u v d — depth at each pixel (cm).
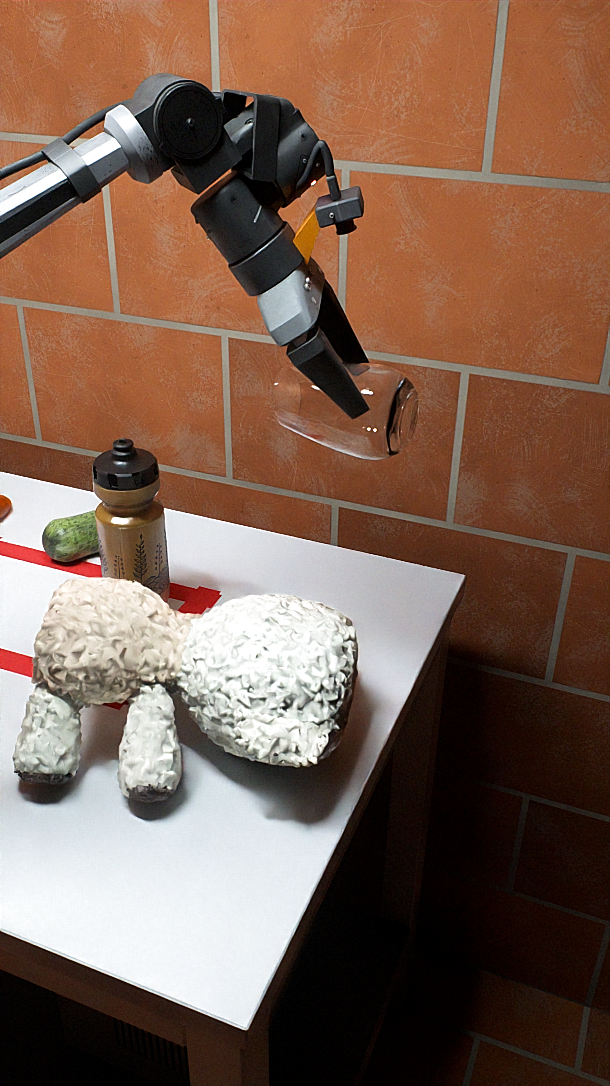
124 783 81.1
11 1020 130.0
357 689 97.7
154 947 72.0
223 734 82.5
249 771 87.6
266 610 84.8
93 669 81.6
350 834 89.7
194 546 121.0
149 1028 73.7
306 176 74.0
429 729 122.8
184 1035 72.4
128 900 75.5
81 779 86.5
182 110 68.5
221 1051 71.3
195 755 89.3
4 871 77.7
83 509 128.7
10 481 135.3
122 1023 118.4
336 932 142.4
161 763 81.3
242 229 74.4
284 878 77.5
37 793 85.0
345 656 83.2
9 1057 125.7
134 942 72.3
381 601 111.1
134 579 103.0
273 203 75.3
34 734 82.6
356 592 112.6
